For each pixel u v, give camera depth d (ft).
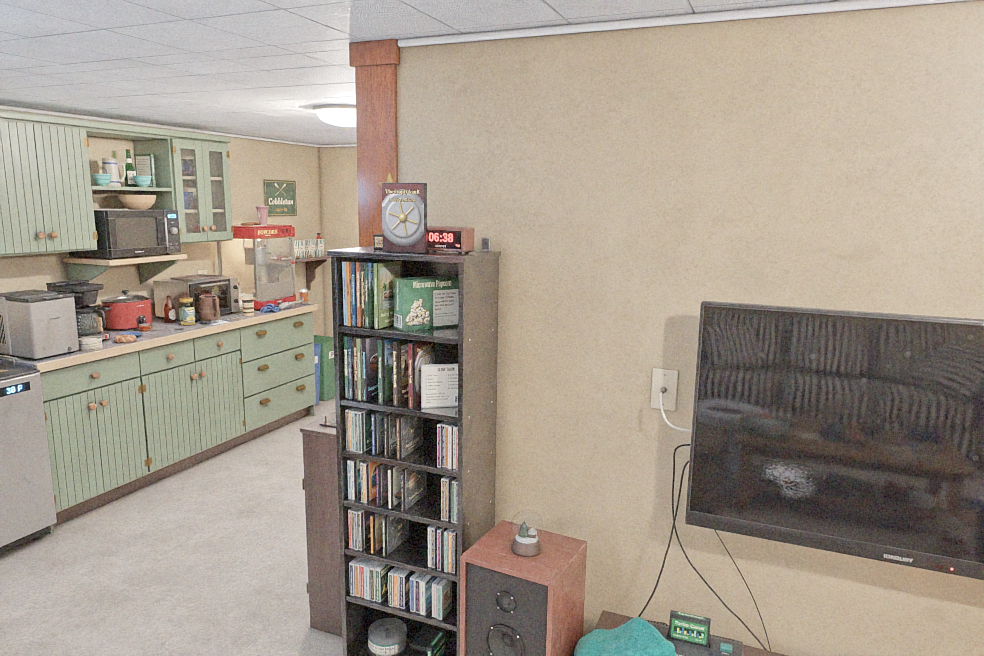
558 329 6.560
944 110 5.086
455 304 6.578
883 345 5.128
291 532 11.858
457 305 6.592
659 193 5.984
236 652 8.726
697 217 5.894
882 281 5.430
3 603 9.694
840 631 6.008
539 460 6.872
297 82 9.283
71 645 8.815
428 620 6.701
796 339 5.357
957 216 5.165
